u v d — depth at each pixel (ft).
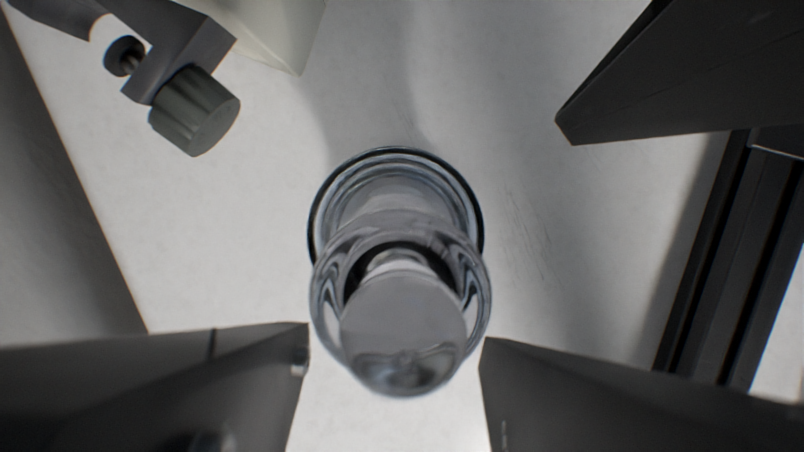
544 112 1.010
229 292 1.045
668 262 1.062
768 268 0.935
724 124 0.364
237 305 1.050
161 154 1.001
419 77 0.994
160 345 0.186
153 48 0.598
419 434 1.102
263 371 0.237
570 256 1.054
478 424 1.103
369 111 1.000
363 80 0.991
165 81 0.614
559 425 0.215
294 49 0.827
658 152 1.028
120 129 0.992
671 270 1.064
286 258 1.038
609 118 0.442
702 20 0.326
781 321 1.088
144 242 1.025
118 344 0.180
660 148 1.027
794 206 0.915
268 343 0.243
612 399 0.170
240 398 0.200
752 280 0.957
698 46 0.340
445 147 1.015
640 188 1.037
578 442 0.194
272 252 1.036
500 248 1.048
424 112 1.004
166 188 1.011
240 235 1.029
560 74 1.000
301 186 1.018
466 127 1.010
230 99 0.643
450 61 0.991
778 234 0.930
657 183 1.037
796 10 0.284
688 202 1.044
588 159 1.026
